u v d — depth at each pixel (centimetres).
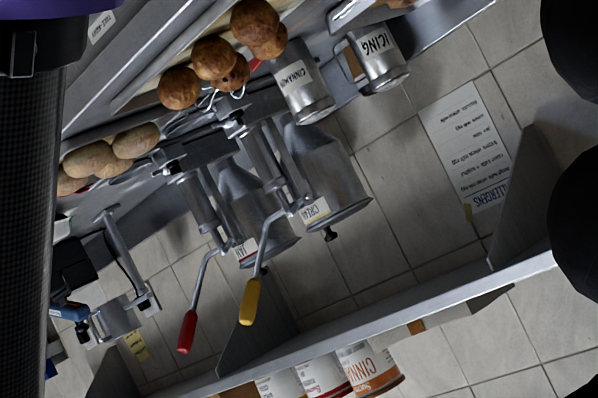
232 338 229.6
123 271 285.1
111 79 134.7
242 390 234.1
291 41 165.6
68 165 158.4
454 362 207.5
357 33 173.0
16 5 30.8
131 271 248.9
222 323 263.0
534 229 166.6
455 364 207.5
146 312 286.9
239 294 253.6
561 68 12.4
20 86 33.2
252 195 205.6
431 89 189.7
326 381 208.0
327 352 191.3
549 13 12.2
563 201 14.2
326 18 159.2
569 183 14.2
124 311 253.2
